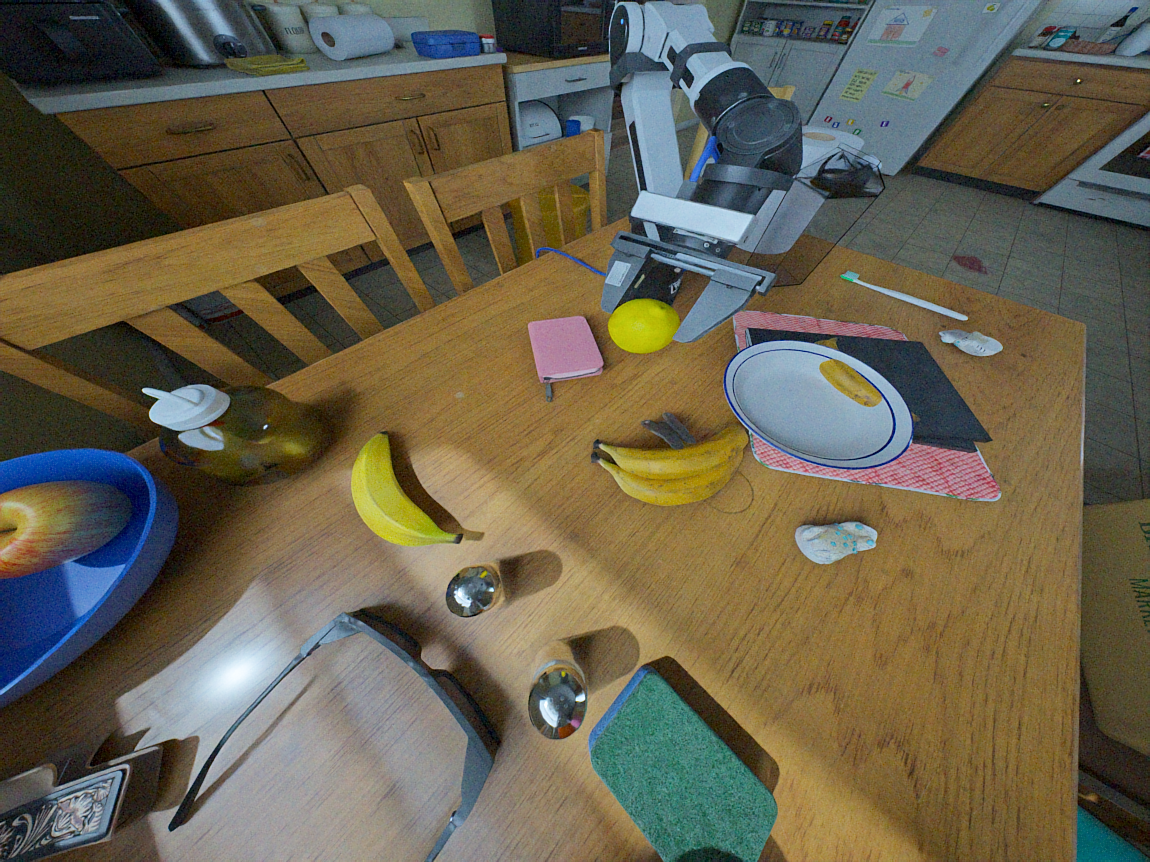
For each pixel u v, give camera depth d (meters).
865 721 0.259
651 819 0.209
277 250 0.477
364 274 1.720
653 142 0.467
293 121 1.128
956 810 0.233
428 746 0.245
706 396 0.457
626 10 0.382
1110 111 2.083
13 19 0.758
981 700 0.269
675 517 0.354
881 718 0.261
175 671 0.267
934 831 0.227
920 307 0.599
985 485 0.385
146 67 0.910
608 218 2.192
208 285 0.449
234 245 0.444
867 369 0.412
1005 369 0.506
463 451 0.395
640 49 0.406
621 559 0.327
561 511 0.354
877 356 0.486
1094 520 0.550
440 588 0.307
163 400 0.281
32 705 0.252
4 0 0.739
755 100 0.311
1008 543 0.346
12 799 0.208
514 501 0.360
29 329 0.371
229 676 0.266
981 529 0.355
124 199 1.304
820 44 2.769
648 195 0.288
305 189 1.267
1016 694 0.272
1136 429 1.238
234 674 0.266
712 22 2.859
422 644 0.281
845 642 0.290
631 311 0.318
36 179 1.147
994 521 0.360
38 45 0.794
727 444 0.355
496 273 1.759
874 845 0.222
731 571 0.323
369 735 0.247
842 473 0.390
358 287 1.649
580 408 0.439
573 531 0.342
